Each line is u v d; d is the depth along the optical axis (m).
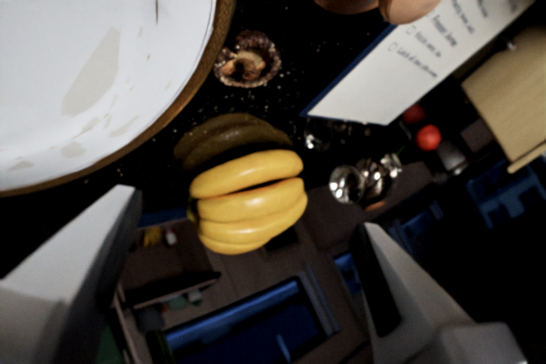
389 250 0.074
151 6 0.142
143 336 1.729
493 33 0.347
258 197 0.357
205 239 0.396
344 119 0.400
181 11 0.147
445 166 0.688
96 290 0.050
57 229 0.325
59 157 0.200
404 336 0.058
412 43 0.295
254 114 0.305
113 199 0.067
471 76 0.455
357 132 0.477
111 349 1.280
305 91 0.306
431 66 0.363
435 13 0.260
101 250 0.053
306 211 2.816
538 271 1.906
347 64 0.291
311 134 0.408
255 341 4.212
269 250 2.459
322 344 2.219
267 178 0.371
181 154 0.311
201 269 1.858
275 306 4.791
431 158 0.802
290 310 4.720
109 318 1.189
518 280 2.024
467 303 2.292
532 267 2.062
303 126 0.376
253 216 0.360
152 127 0.218
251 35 0.187
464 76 0.461
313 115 0.352
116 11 0.138
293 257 2.594
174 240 1.872
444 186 4.193
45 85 0.154
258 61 0.213
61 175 0.214
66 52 0.144
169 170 0.328
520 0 0.293
